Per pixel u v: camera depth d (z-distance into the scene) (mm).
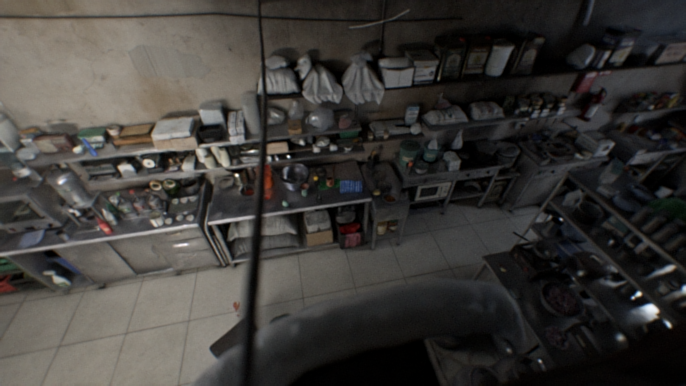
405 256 3594
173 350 2788
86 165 2607
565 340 2130
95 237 2698
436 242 3756
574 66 3109
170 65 2452
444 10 2622
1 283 3000
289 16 2394
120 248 2917
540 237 2755
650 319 2186
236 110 2846
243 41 2447
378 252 3633
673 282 1854
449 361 2745
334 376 890
